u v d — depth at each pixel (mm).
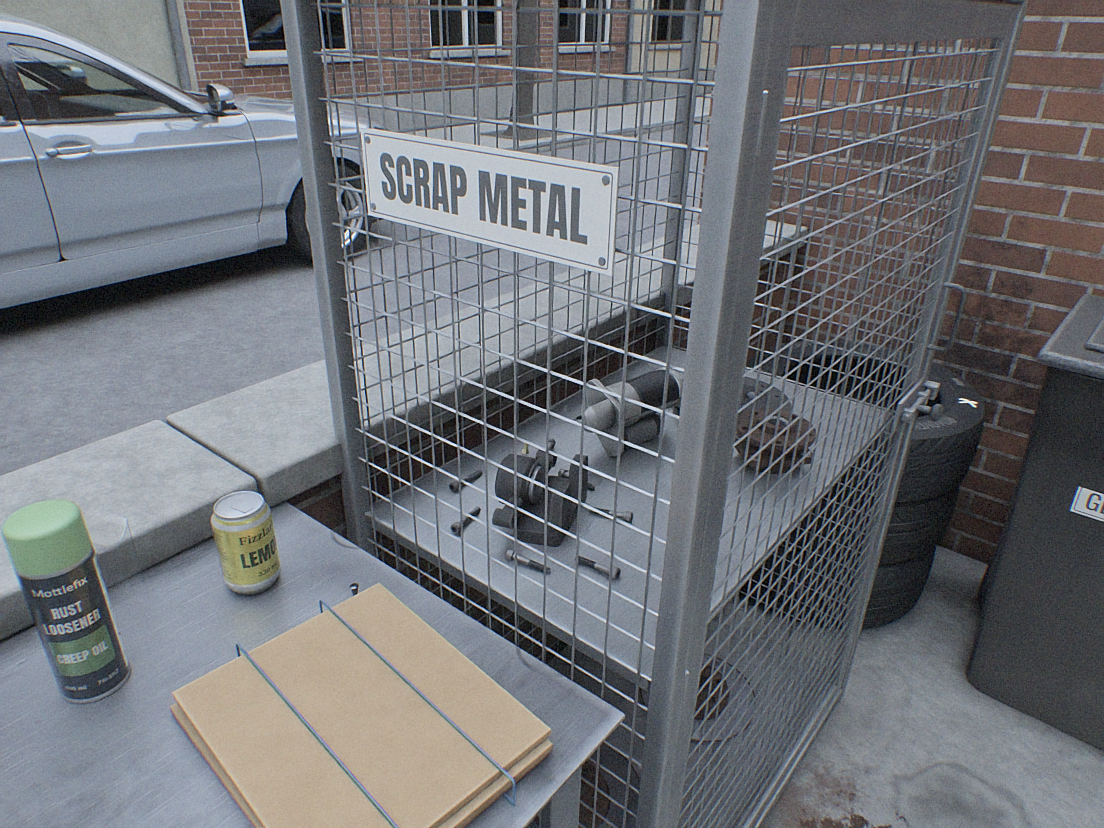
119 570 939
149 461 1088
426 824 644
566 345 1542
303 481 1121
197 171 4115
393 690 770
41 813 679
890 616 2108
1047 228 1987
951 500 2012
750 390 1597
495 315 1633
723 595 960
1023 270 2053
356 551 1013
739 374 759
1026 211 2003
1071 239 1963
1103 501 1577
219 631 880
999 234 2060
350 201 5009
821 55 2183
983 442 2271
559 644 1970
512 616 1746
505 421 1502
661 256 2052
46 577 713
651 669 941
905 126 2112
